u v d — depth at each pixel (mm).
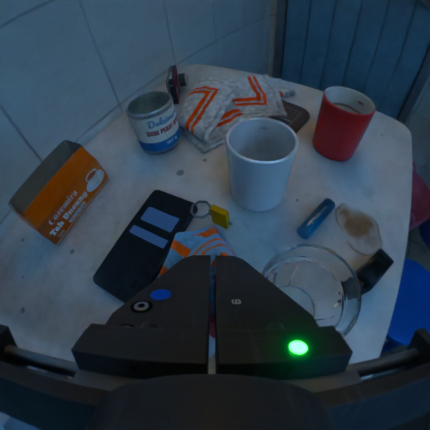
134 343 54
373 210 298
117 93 429
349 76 840
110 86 405
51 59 274
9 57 213
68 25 261
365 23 612
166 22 424
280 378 51
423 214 899
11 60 219
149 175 359
